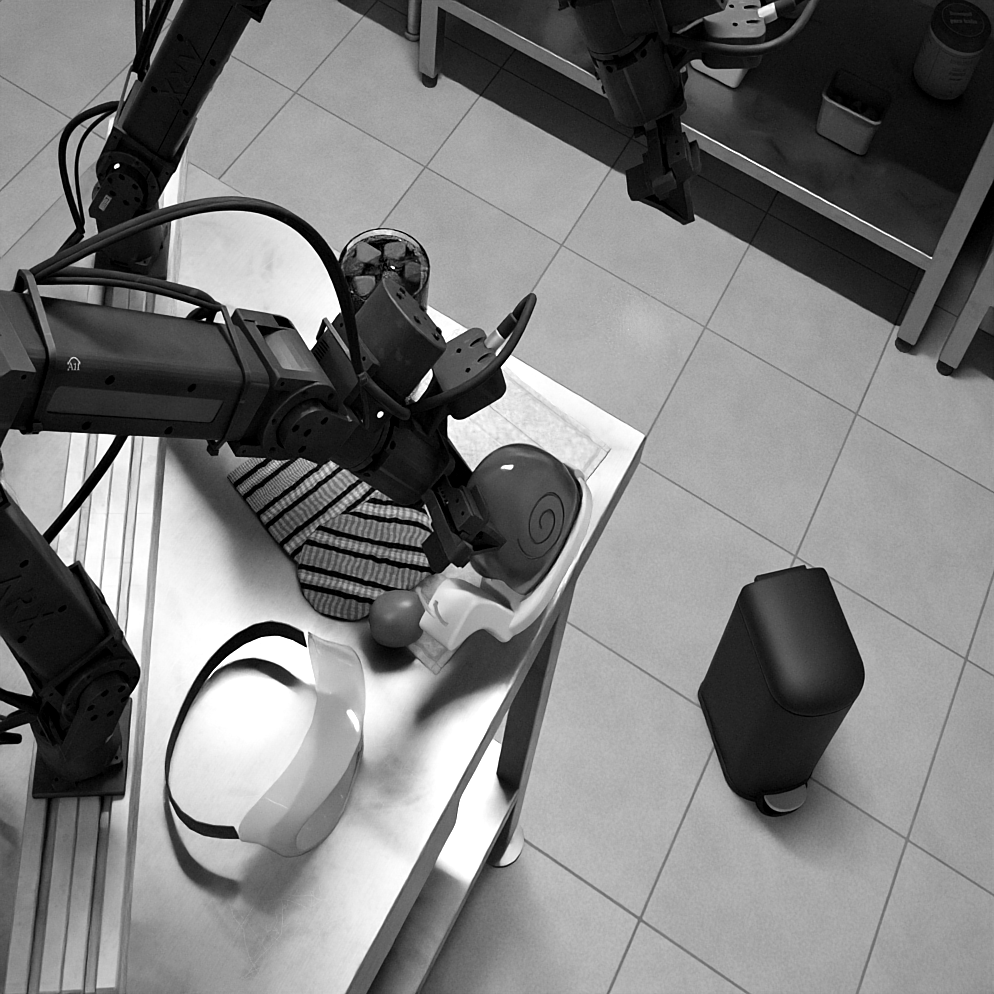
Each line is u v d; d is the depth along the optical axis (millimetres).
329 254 787
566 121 2803
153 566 1129
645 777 2066
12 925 943
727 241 2677
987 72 2691
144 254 1241
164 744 1067
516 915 1933
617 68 986
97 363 715
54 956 935
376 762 1080
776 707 1865
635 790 2053
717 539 2307
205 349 794
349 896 1022
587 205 2684
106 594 1083
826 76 2627
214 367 787
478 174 2693
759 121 2537
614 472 1254
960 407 2524
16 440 1197
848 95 2540
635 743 2093
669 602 2232
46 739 946
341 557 1163
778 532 2330
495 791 1789
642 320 2544
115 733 987
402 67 2830
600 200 2695
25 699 920
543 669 1552
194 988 975
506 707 1144
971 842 2073
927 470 2438
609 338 2512
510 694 1135
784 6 980
